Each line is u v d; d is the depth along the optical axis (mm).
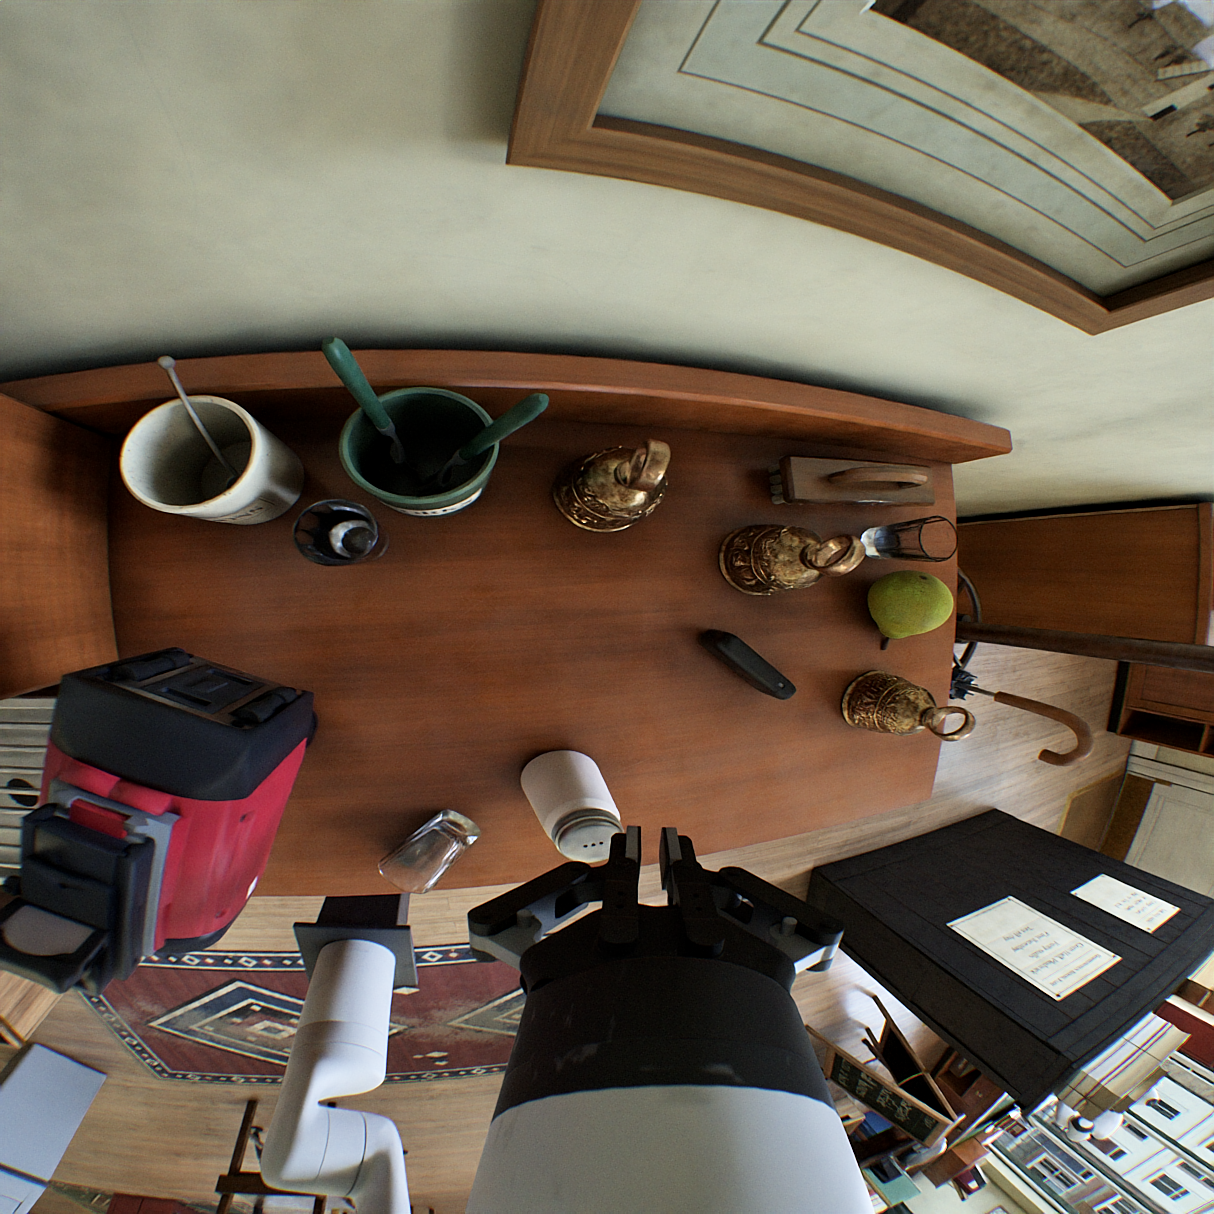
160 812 110
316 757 314
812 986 1683
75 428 213
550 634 350
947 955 997
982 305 202
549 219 156
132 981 957
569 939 134
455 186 130
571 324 257
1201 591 619
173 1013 993
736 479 376
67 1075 766
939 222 127
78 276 130
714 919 139
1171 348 198
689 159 107
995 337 236
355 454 243
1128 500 742
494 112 94
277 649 302
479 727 343
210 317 196
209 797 122
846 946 1322
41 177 70
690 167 110
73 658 222
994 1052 713
